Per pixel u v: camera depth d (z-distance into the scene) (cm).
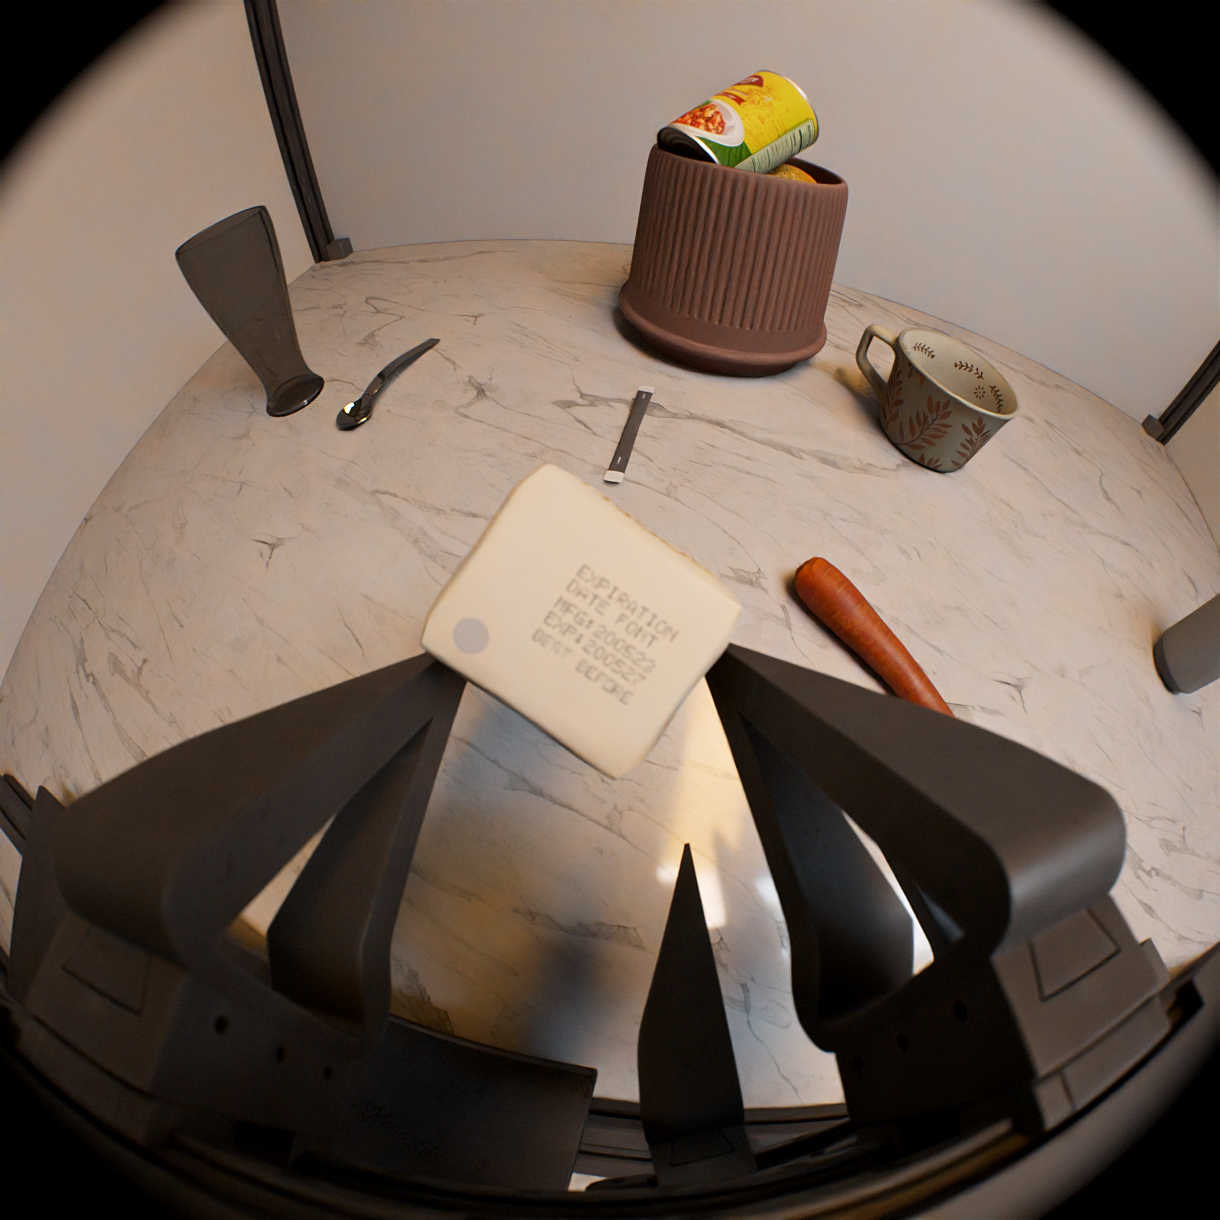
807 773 6.0
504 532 7.1
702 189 25.1
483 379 37.4
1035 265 36.4
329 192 46.3
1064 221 29.4
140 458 35.1
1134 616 28.0
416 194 47.7
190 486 32.6
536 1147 11.9
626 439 32.9
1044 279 37.3
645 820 22.2
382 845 6.5
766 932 19.5
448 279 47.7
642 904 20.3
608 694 7.2
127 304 28.6
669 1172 5.2
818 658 26.2
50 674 23.8
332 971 5.1
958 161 30.2
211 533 30.0
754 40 25.8
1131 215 22.9
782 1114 14.1
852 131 32.3
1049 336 43.6
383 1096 12.5
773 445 34.1
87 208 18.1
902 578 28.9
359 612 27.1
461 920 19.6
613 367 38.2
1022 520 32.2
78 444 28.7
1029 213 31.2
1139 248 25.6
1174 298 27.2
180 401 39.2
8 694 22.4
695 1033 7.4
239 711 23.9
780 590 28.2
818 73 27.4
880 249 44.1
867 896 5.8
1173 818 19.4
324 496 31.4
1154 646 26.6
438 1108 12.5
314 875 6.0
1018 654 26.3
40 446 24.1
